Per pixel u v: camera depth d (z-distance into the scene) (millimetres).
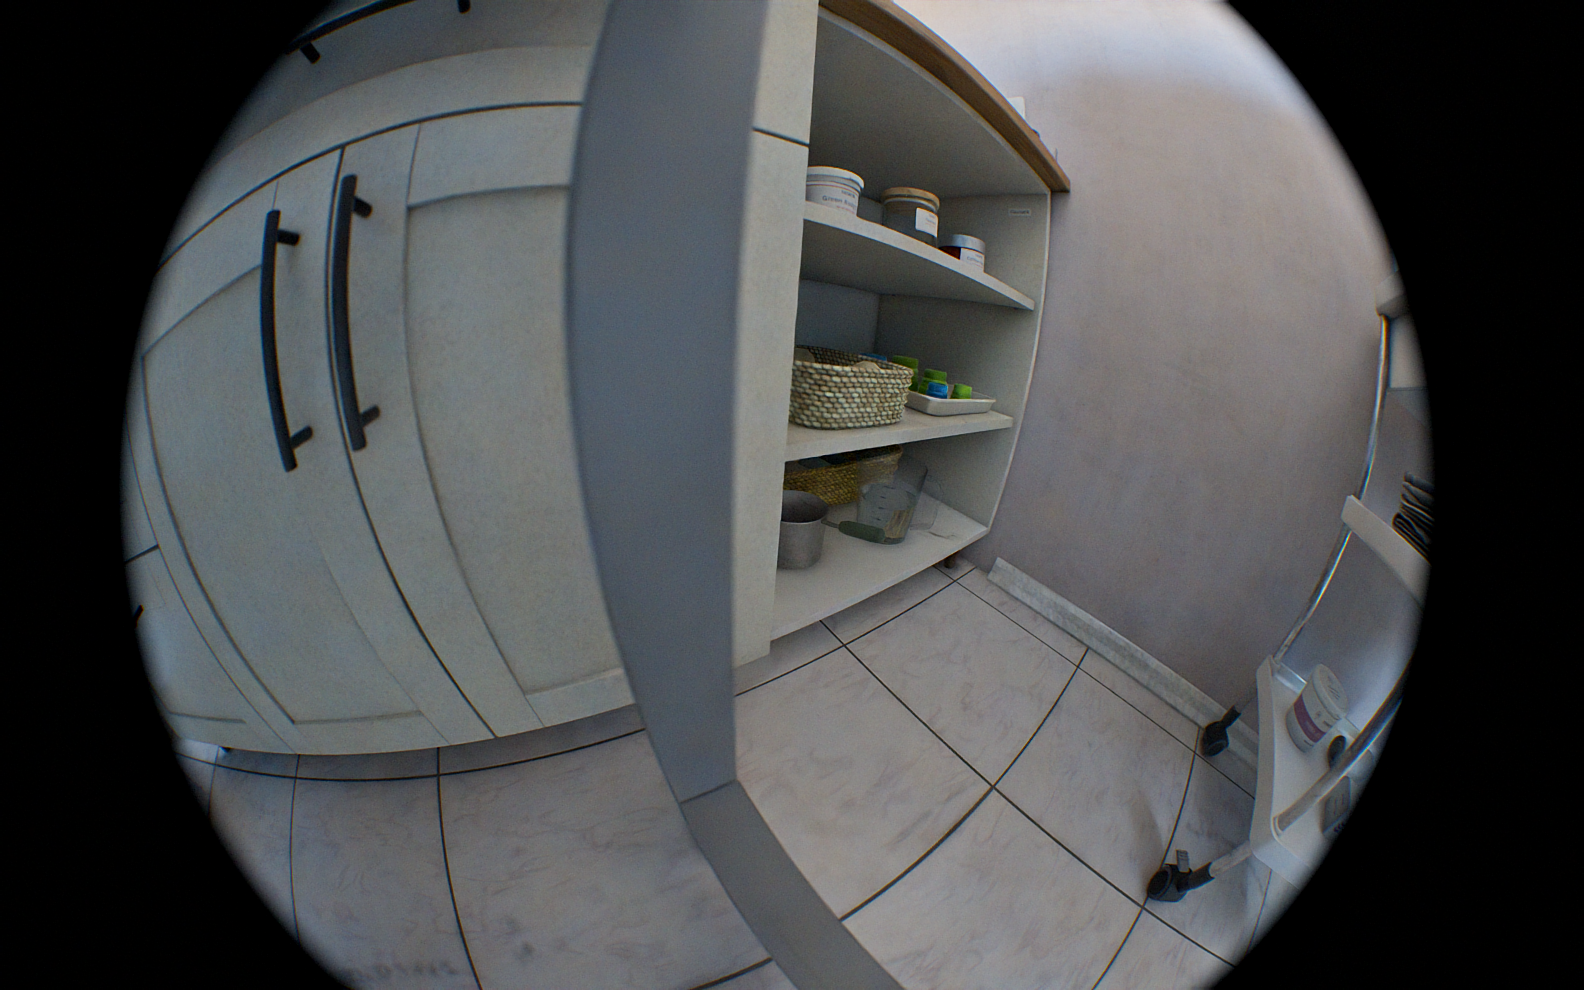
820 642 591
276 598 103
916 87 262
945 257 381
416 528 180
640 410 85
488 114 102
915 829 303
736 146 67
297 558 118
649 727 133
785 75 177
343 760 183
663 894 224
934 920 193
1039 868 216
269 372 62
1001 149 350
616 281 70
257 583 86
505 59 83
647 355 81
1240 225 158
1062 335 535
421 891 108
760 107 185
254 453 77
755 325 266
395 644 185
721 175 70
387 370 138
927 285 573
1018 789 326
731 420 100
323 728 133
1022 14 233
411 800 205
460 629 220
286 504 106
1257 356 215
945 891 223
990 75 403
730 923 203
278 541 103
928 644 587
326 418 116
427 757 271
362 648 169
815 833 307
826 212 284
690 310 82
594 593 288
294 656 116
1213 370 298
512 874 190
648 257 71
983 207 557
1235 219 162
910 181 574
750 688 501
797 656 561
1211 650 317
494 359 184
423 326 147
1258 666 215
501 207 145
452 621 214
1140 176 283
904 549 646
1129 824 214
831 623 633
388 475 158
